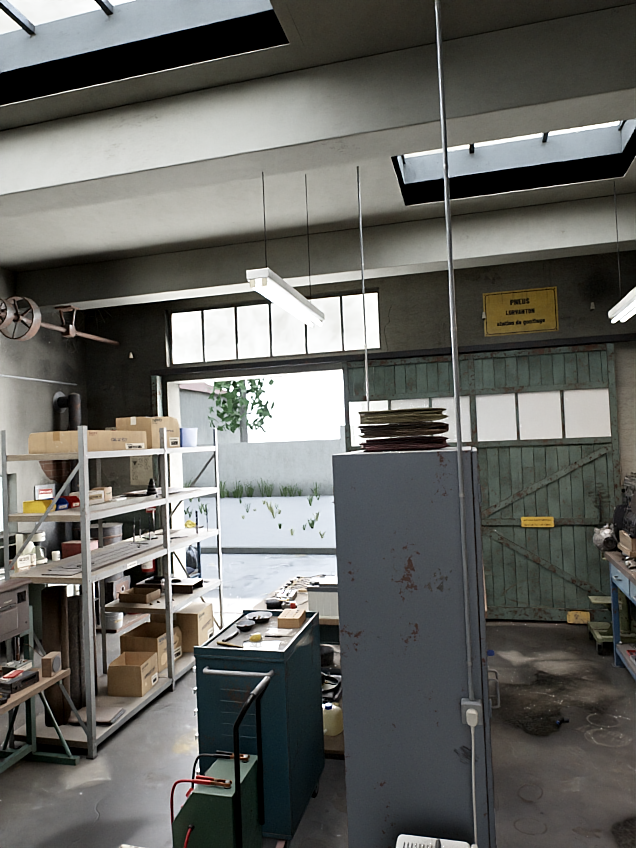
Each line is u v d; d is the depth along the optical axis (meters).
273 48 2.848
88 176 3.310
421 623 2.054
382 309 6.412
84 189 3.424
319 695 3.162
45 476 6.528
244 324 6.918
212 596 7.445
